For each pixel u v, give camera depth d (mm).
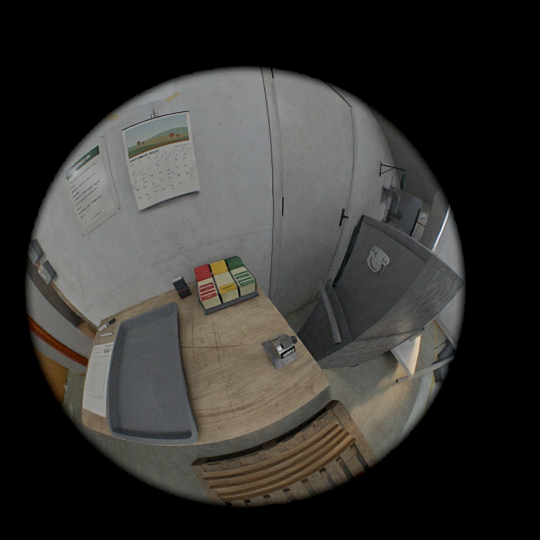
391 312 148
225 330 309
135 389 158
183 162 193
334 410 387
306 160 304
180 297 401
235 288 339
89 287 235
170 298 420
